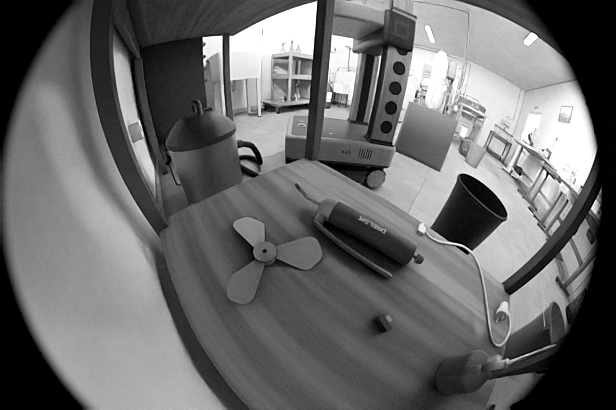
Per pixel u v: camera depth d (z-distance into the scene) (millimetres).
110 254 133
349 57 2670
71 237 61
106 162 196
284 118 1961
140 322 119
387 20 343
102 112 125
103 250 119
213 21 433
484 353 69
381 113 634
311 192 477
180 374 106
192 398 79
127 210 258
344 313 233
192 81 776
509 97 1751
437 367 123
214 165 568
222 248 317
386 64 491
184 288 237
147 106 608
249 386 131
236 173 693
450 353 135
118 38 170
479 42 1135
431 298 235
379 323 204
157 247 369
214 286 253
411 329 196
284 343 193
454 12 817
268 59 1957
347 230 344
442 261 300
